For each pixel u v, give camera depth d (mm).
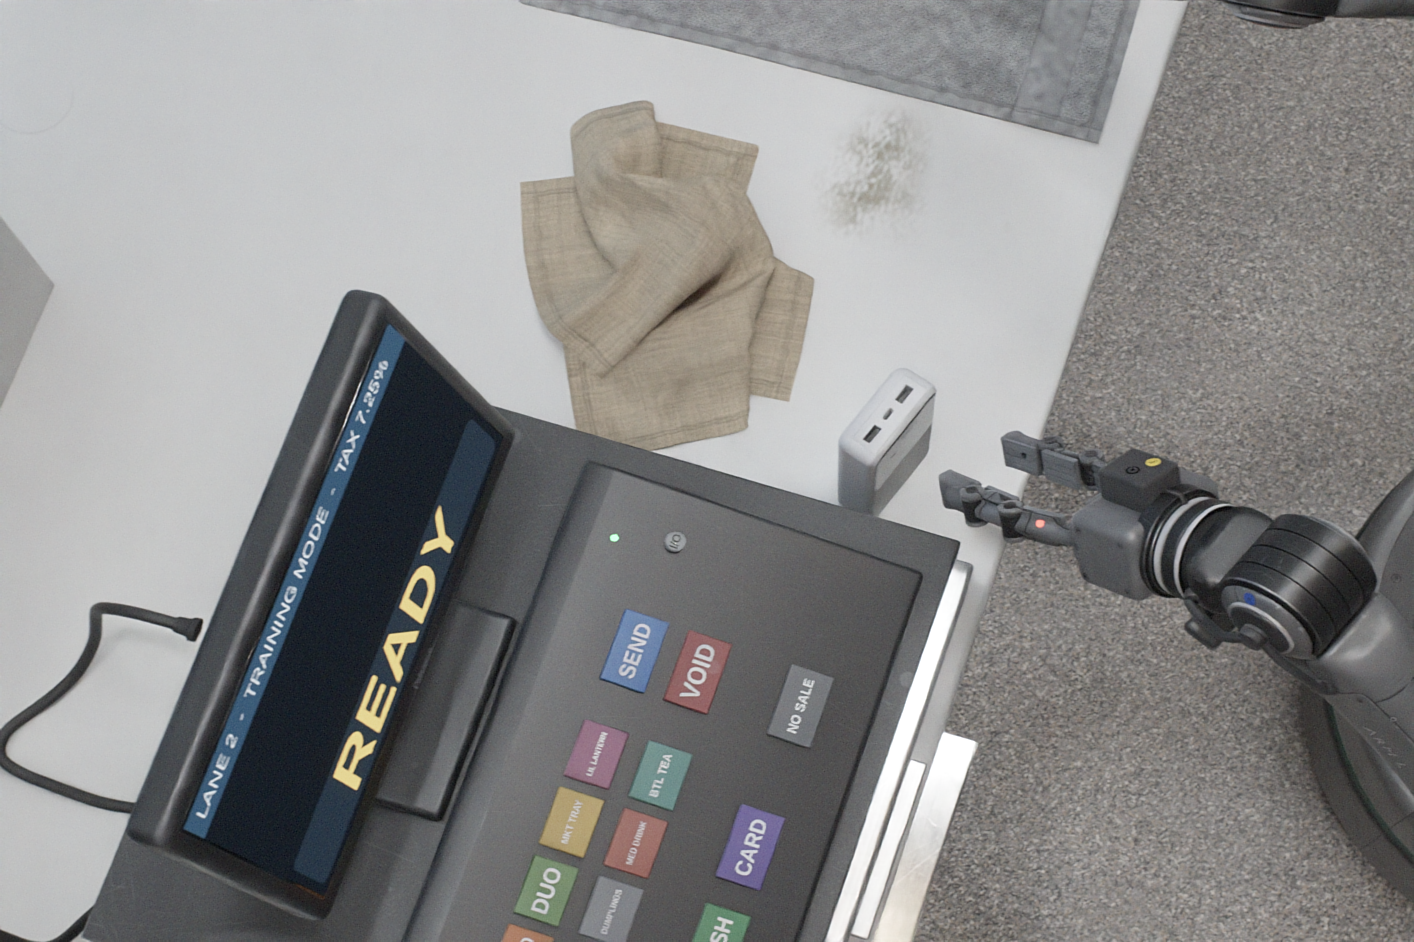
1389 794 2511
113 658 1942
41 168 2041
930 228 2010
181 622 1805
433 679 1809
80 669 1922
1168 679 2794
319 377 1517
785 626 1800
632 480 1803
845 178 2022
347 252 2018
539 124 2040
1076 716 2787
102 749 1925
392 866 1791
